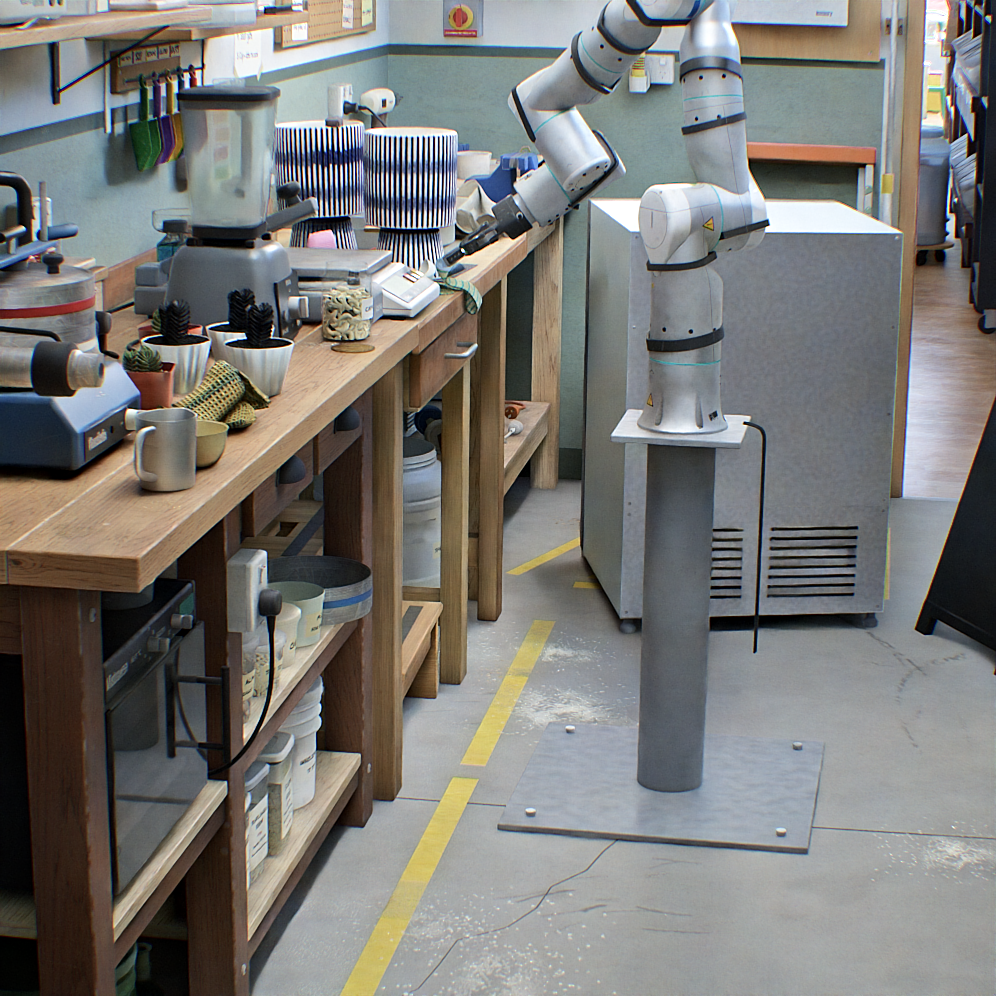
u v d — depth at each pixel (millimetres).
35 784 2504
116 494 2655
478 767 4269
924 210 10639
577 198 4224
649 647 4081
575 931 3576
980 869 3826
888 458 5053
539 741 4374
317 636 3587
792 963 3471
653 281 3935
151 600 2865
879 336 4980
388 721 4057
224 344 3196
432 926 3585
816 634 5100
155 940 3511
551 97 4094
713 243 3906
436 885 3740
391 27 6245
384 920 3602
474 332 4480
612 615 5218
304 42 5254
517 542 5815
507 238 4991
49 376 2502
